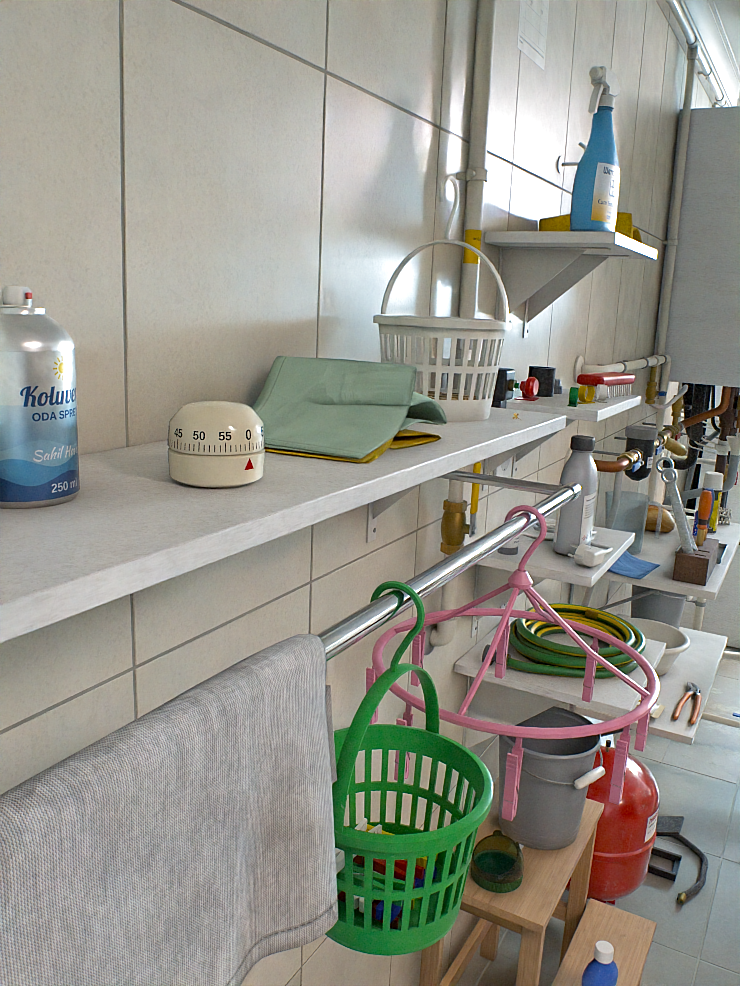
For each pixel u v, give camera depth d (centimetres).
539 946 142.9
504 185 138.5
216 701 41.8
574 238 126.3
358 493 60.2
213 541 46.2
